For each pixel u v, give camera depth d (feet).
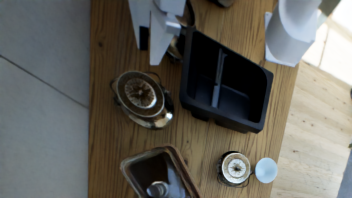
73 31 0.810
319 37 4.434
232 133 1.338
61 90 0.791
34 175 0.721
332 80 4.935
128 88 0.803
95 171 1.051
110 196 1.114
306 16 1.014
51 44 0.714
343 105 5.338
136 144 1.102
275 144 1.519
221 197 1.435
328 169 5.768
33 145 0.699
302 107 4.749
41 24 0.664
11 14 0.567
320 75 4.729
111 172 1.085
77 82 0.875
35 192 0.736
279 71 1.367
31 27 0.631
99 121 1.001
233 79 1.138
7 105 0.592
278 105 1.437
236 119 1.006
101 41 0.923
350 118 5.596
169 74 1.080
